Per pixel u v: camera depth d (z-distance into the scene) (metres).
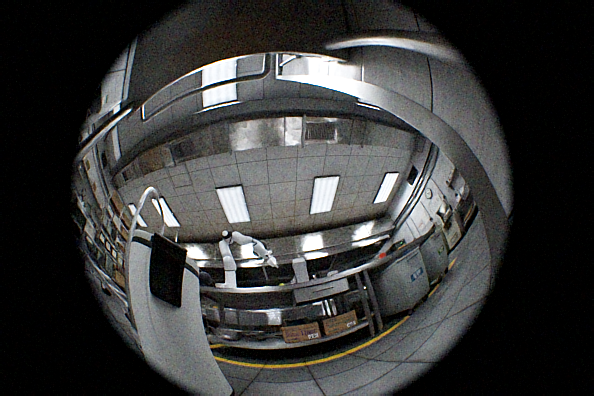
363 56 0.184
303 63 0.569
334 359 0.439
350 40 0.108
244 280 3.973
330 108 2.294
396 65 0.115
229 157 2.834
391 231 4.919
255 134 2.305
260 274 4.092
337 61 0.269
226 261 1.333
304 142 2.564
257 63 1.689
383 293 1.082
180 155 2.169
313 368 0.344
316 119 2.299
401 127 2.797
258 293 1.059
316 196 3.935
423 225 3.313
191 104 1.868
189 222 3.834
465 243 0.666
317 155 3.185
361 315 1.427
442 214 2.176
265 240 4.467
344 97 2.348
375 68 0.175
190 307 0.265
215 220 3.962
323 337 0.796
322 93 2.270
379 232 4.627
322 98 2.341
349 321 0.917
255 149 2.844
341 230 4.750
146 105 1.260
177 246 0.284
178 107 1.785
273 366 0.428
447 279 0.510
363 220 5.368
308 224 4.798
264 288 1.069
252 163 3.040
